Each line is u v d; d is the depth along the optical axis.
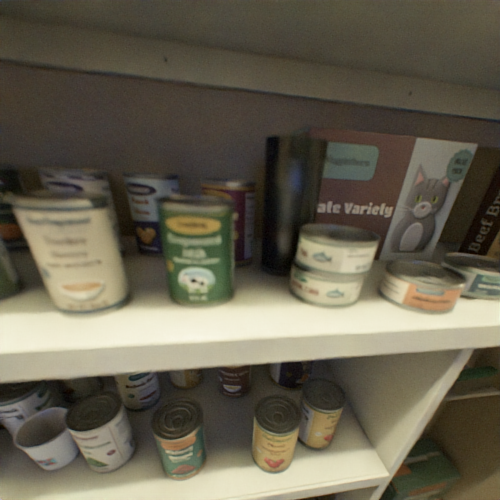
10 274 0.266
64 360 0.208
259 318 0.259
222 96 0.410
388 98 0.433
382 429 0.457
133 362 0.221
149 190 0.351
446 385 0.335
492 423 0.870
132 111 0.400
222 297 0.275
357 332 0.249
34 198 0.215
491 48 0.313
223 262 0.256
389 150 0.362
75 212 0.199
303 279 0.284
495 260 0.370
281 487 0.414
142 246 0.396
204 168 0.458
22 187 0.365
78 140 0.407
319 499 0.672
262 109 0.428
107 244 0.228
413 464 0.973
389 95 0.431
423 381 0.361
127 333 0.223
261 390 0.590
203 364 0.236
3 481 0.397
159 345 0.216
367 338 0.255
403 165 0.376
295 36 0.317
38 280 0.302
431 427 1.121
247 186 0.332
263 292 0.312
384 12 0.258
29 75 0.361
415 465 0.970
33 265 0.340
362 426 0.521
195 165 0.453
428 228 0.441
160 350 0.219
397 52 0.340
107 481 0.406
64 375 0.215
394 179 0.384
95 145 0.414
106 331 0.224
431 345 0.278
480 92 0.452
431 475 0.941
